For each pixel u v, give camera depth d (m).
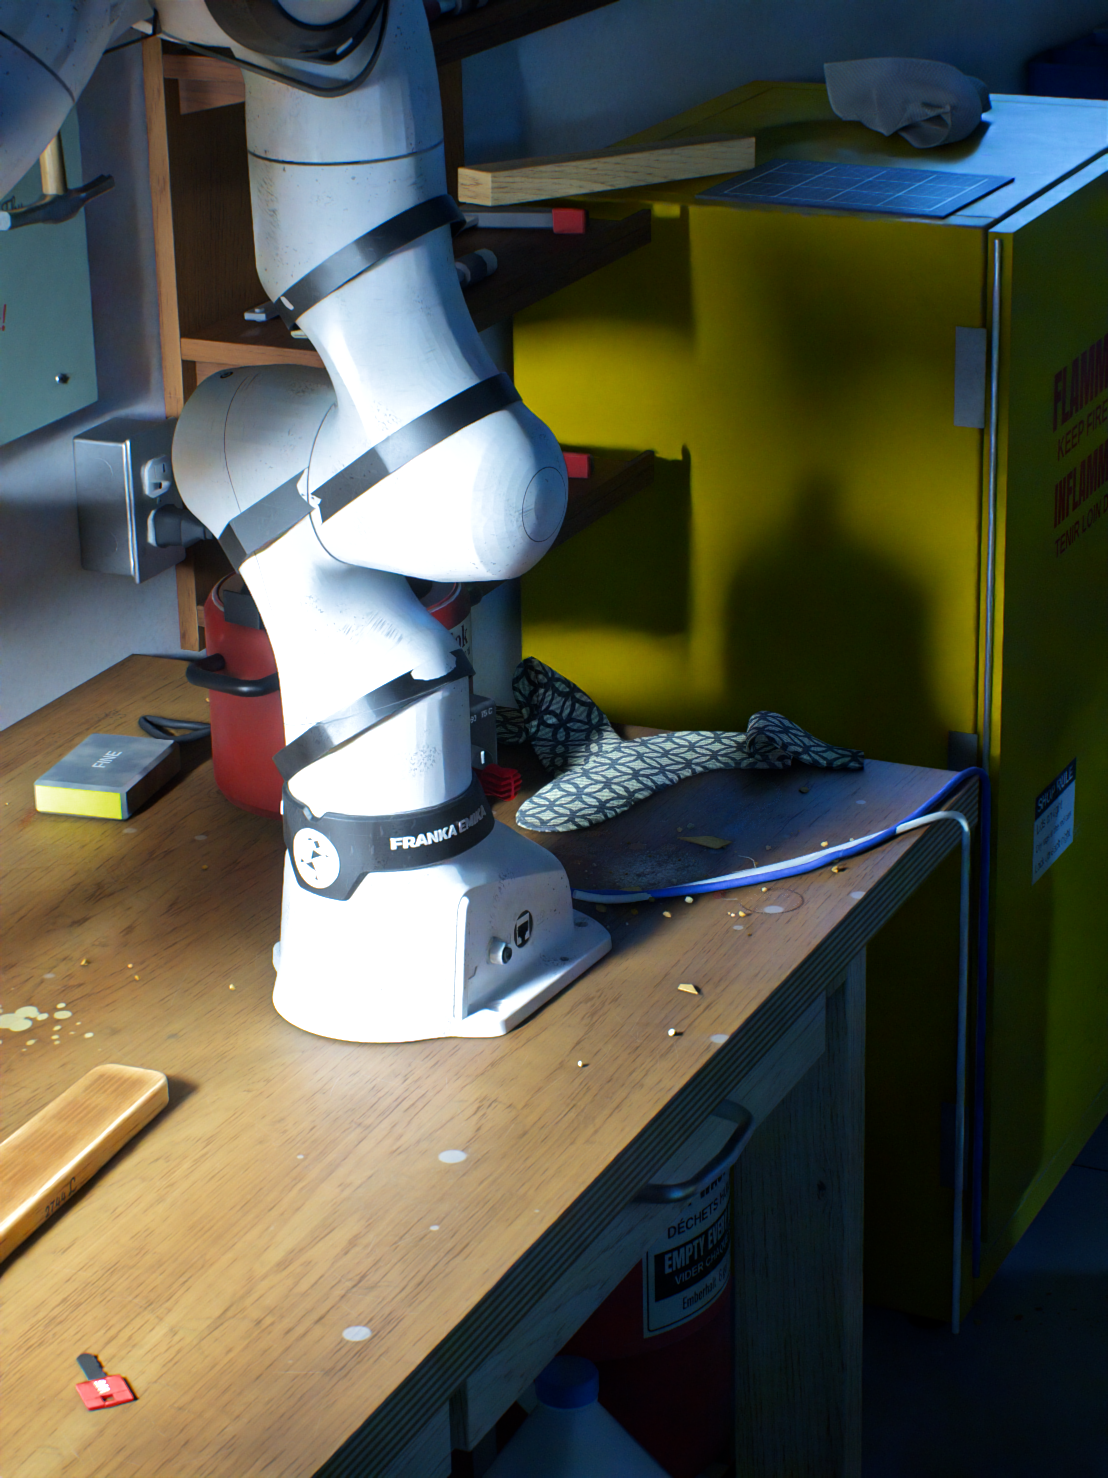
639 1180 1.963
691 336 3.158
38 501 2.590
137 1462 1.648
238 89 2.629
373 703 2.003
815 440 3.140
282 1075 2.030
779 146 3.351
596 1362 3.026
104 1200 1.892
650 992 2.126
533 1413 2.439
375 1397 1.697
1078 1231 3.622
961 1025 2.454
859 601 3.175
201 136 2.691
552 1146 1.939
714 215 3.108
